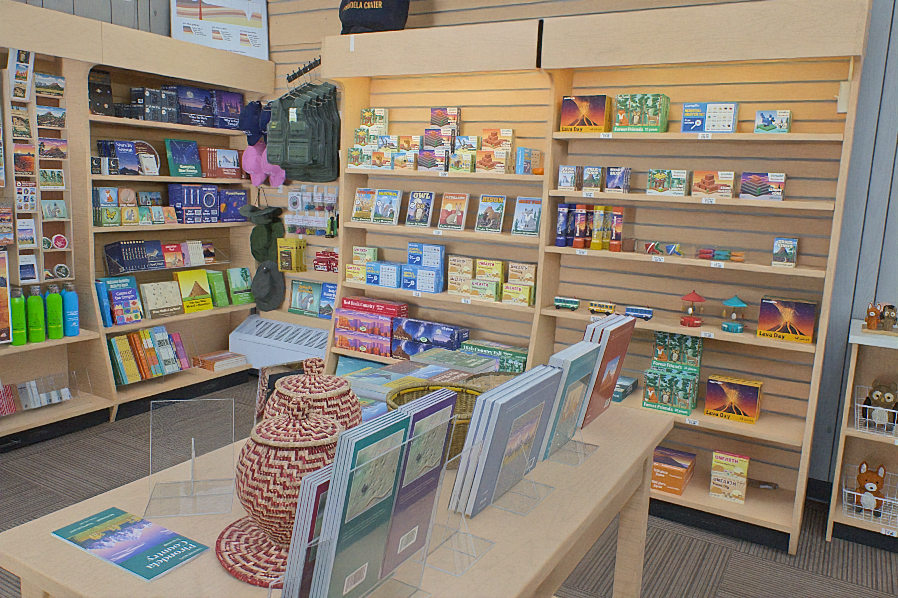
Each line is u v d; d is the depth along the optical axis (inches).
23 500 114.16
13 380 146.16
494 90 138.63
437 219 148.07
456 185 144.83
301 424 41.50
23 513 109.94
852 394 122.22
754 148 115.90
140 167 160.94
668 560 104.61
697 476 123.25
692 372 119.21
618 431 66.53
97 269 159.25
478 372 75.95
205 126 171.10
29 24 126.03
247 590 38.59
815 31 96.70
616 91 126.16
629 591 72.54
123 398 150.94
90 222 146.54
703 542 110.46
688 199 114.19
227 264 192.04
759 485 119.12
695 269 122.86
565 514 49.21
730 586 98.43
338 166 167.24
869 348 120.12
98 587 38.25
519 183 137.72
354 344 149.21
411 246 145.10
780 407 118.51
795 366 116.60
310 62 174.03
